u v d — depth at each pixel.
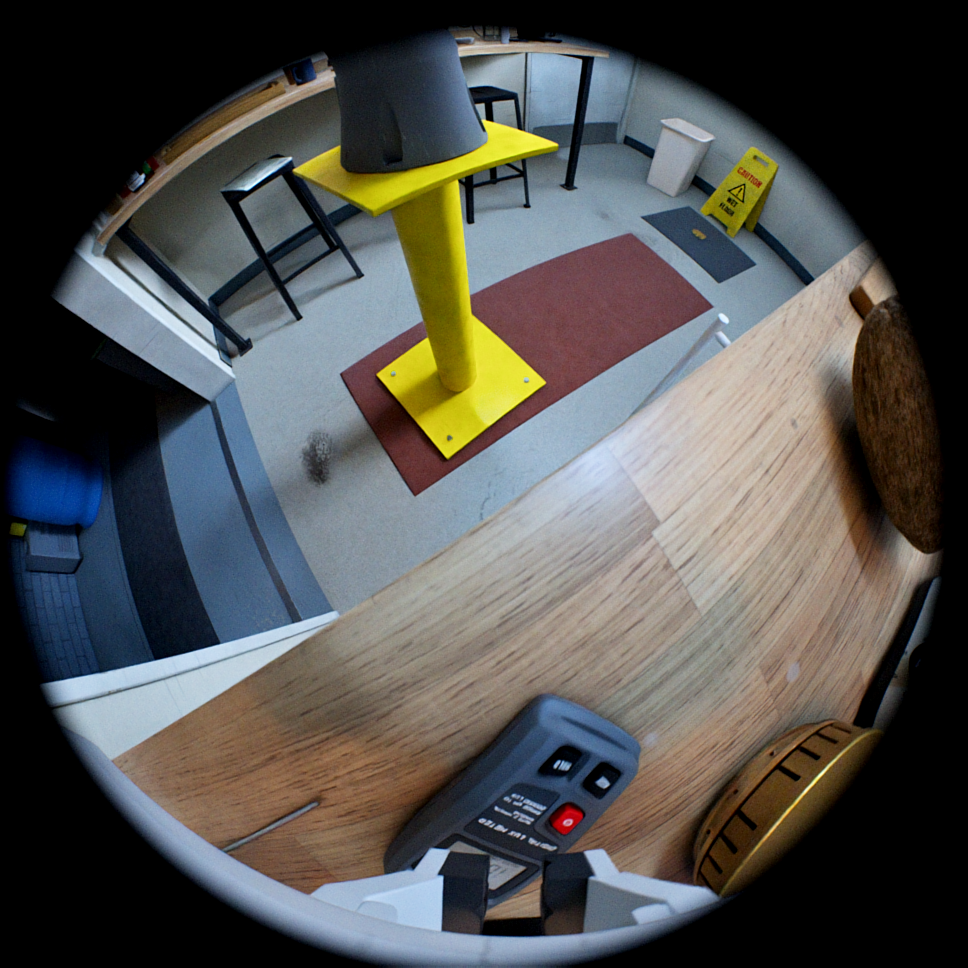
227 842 0.089
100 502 1.155
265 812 0.095
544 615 0.109
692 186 1.363
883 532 0.100
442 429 1.070
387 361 1.144
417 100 0.206
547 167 1.392
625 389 1.083
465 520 1.032
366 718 0.104
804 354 0.122
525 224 1.269
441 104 0.220
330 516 1.058
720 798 0.084
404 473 1.064
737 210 1.090
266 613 1.009
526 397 1.076
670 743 0.095
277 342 1.213
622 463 0.116
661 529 0.111
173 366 0.895
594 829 0.090
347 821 0.095
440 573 0.113
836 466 0.110
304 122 0.710
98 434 1.257
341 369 1.158
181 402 1.208
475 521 1.030
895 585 0.092
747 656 0.099
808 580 0.102
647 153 1.425
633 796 0.092
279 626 0.999
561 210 1.288
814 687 0.091
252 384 1.182
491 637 0.108
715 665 0.100
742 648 0.100
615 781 0.074
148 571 1.059
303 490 1.080
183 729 0.104
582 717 0.088
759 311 1.137
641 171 1.389
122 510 1.127
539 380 1.084
